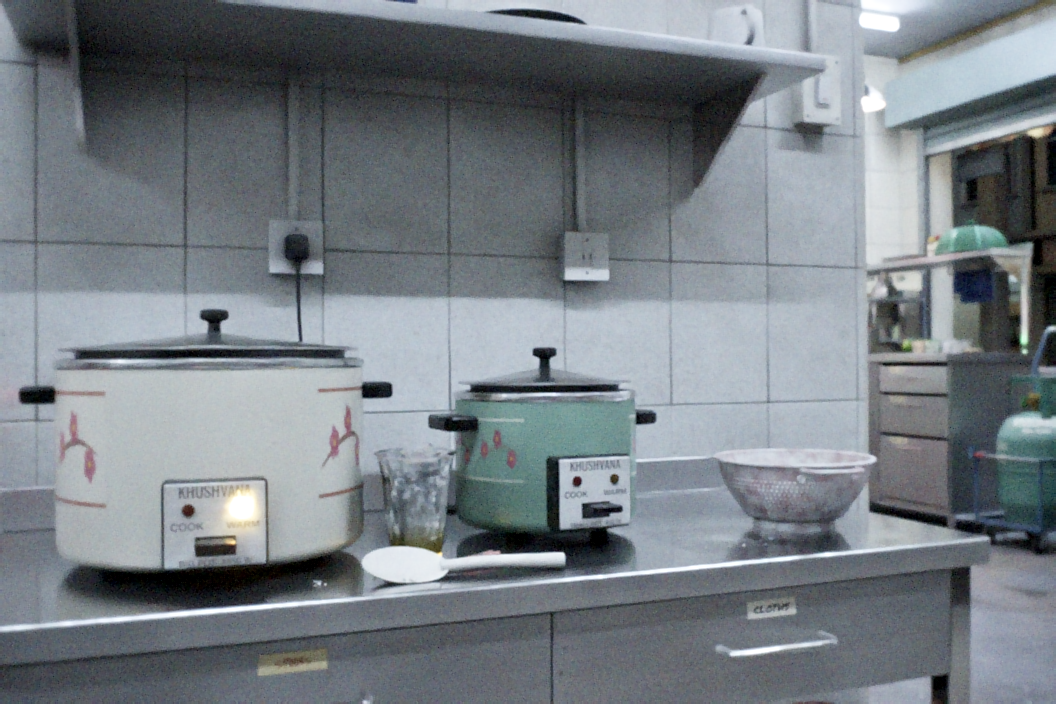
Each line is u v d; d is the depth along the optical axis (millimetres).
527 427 1209
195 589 986
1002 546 4236
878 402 4836
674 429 1705
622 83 1572
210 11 1229
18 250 1344
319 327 1490
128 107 1396
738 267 1753
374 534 1298
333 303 1498
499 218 1593
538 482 1207
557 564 1068
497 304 1591
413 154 1544
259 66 1461
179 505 967
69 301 1367
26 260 1348
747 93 1556
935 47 7718
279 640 938
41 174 1355
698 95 1646
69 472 1030
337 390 1093
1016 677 2495
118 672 885
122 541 993
